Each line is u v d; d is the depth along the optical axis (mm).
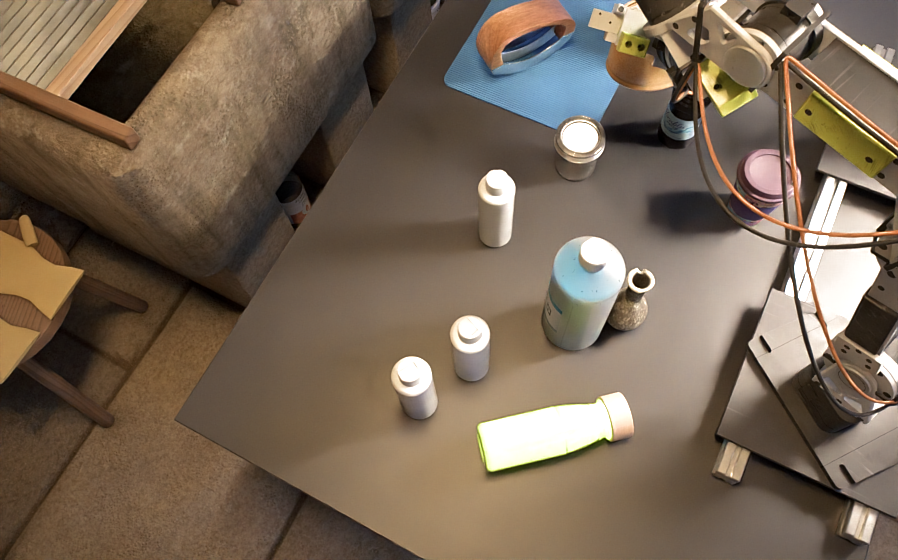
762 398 995
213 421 1060
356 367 1080
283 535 1679
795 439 972
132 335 1881
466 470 1015
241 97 1294
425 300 1115
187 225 1313
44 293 1430
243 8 1221
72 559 1677
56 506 1726
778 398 992
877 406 899
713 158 657
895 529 1610
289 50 1373
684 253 1122
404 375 898
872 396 849
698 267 1112
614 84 1245
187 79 1168
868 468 944
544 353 1073
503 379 1061
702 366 1053
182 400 1807
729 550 958
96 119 1105
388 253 1149
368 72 2062
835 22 1273
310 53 1447
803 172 1165
